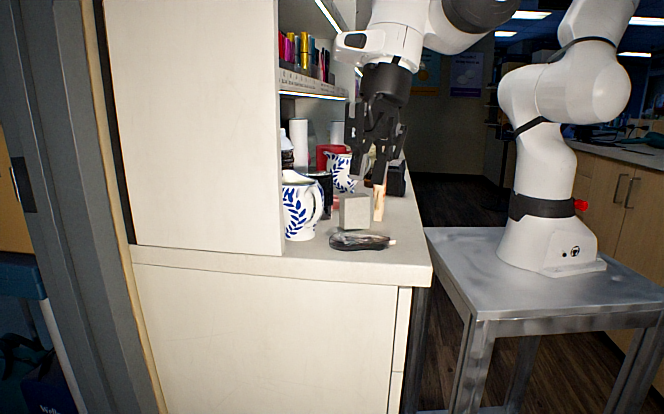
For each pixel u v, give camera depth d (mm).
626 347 1338
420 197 4252
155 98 447
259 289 512
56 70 380
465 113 4962
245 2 395
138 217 506
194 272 520
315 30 1151
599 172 1616
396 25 462
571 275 625
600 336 1623
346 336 516
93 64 435
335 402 561
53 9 358
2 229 588
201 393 600
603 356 1482
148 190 490
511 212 676
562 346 1567
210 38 414
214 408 608
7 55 369
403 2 462
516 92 632
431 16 482
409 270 470
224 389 588
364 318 502
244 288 515
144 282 541
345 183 800
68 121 398
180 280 528
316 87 763
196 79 432
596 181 1641
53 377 766
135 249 524
